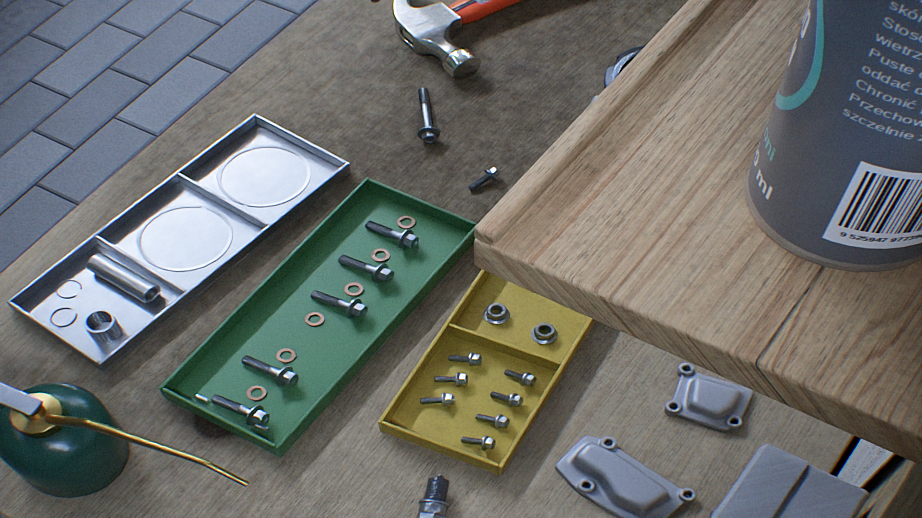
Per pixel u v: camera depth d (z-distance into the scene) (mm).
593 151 409
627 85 416
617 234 389
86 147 2083
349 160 991
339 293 912
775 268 381
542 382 866
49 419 750
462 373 871
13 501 814
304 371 872
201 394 861
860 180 336
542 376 869
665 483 817
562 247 386
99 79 2178
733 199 397
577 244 386
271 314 901
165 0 2300
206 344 869
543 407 856
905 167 324
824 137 331
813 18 312
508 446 837
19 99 2152
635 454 836
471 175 981
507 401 858
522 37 1073
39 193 2024
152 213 957
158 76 2182
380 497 818
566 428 848
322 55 1062
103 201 968
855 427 361
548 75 1046
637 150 409
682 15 437
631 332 385
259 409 841
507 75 1046
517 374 864
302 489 821
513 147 998
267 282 900
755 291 376
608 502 809
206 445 841
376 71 1050
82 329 893
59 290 914
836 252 371
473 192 971
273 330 893
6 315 904
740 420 842
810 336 366
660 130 414
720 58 435
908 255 373
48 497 816
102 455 785
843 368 359
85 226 953
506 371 867
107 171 2051
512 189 390
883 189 336
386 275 904
